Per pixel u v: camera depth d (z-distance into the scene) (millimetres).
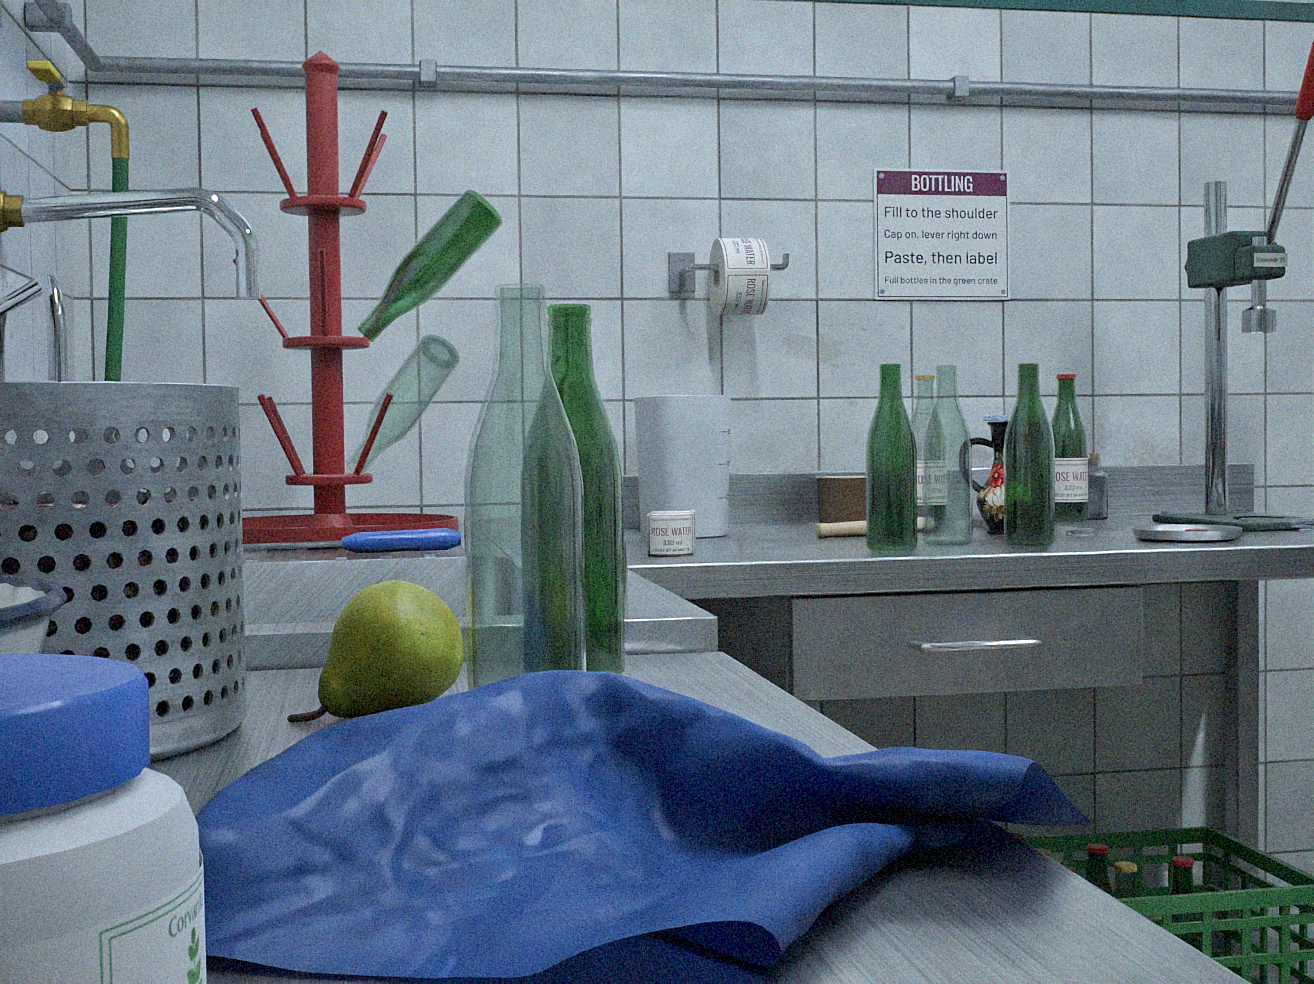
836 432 2331
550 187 2240
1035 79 2374
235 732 753
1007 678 1750
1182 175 2424
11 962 252
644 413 2047
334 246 1837
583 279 2253
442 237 2213
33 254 1876
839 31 2313
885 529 2039
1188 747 2455
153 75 2133
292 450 1889
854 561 1702
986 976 405
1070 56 2383
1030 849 526
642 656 987
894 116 2333
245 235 1253
